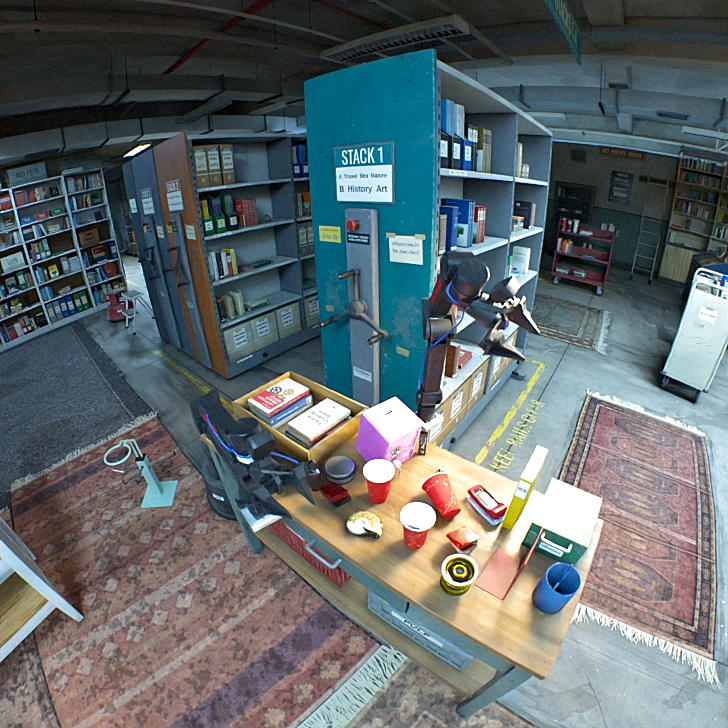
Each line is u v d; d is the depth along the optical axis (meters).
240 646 1.167
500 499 0.909
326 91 1.184
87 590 1.293
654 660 0.918
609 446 2.050
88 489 1.864
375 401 1.740
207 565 1.495
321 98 1.214
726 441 1.916
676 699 0.761
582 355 3.156
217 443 0.880
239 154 2.594
